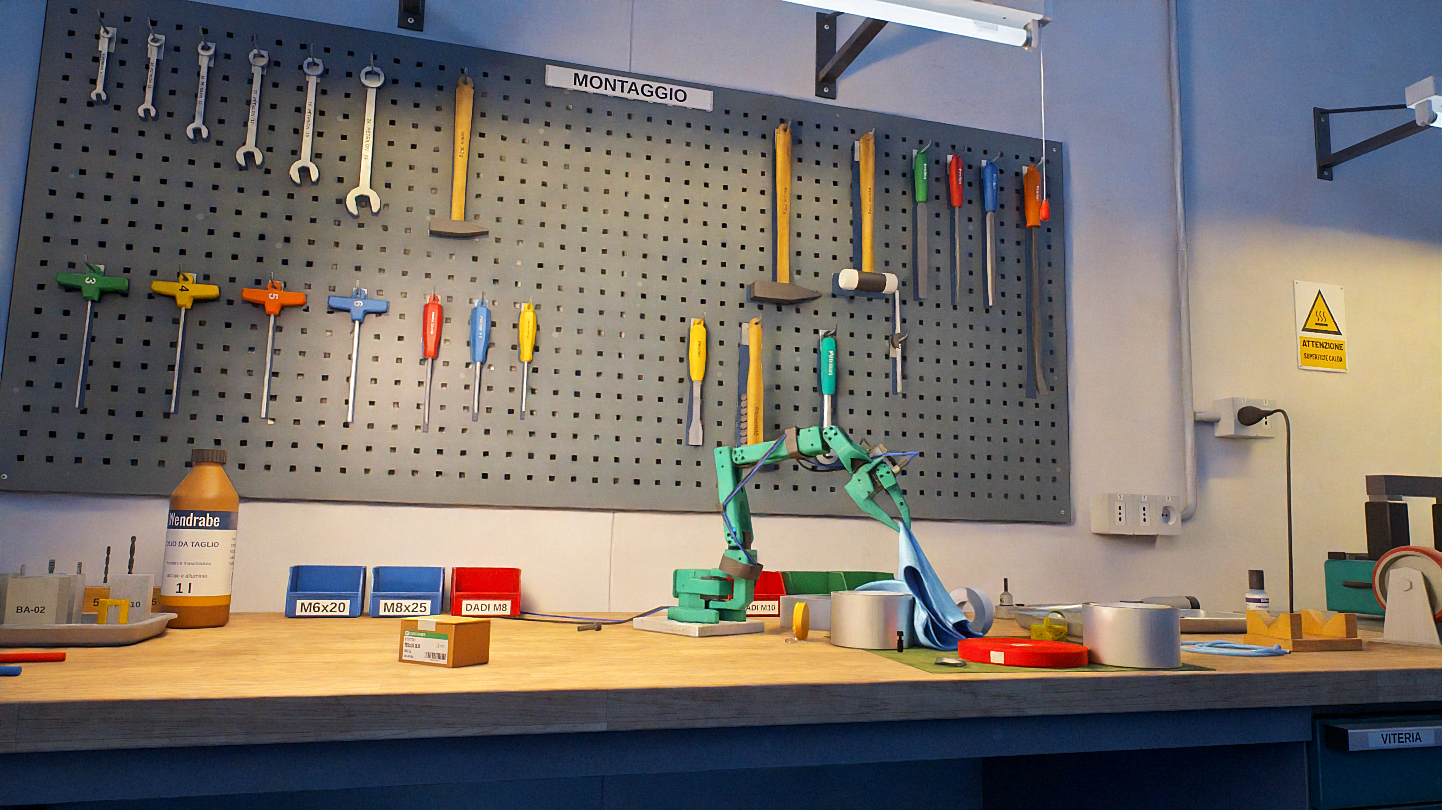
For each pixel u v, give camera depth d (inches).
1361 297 90.74
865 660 43.46
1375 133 93.81
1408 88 74.61
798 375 72.40
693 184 71.74
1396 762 46.53
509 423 65.74
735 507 53.17
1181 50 87.87
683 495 68.71
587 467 66.95
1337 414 88.18
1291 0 92.63
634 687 34.78
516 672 37.36
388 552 63.07
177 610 49.48
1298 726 45.32
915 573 49.62
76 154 59.95
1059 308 79.96
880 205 76.16
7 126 59.54
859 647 47.56
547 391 66.76
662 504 68.19
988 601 53.10
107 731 29.89
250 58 63.16
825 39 76.93
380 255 64.57
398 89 66.21
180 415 59.93
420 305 64.94
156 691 31.38
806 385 72.49
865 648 47.78
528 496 65.54
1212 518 82.71
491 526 65.17
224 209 62.07
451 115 67.07
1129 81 85.68
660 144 71.35
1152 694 41.11
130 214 60.44
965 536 75.57
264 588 60.69
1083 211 82.55
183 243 61.13
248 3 64.56
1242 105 89.23
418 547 63.65
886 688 37.60
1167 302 84.03
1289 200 89.55
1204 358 84.49
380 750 33.69
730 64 74.44
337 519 62.40
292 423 61.75
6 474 56.87
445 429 64.47
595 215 69.25
